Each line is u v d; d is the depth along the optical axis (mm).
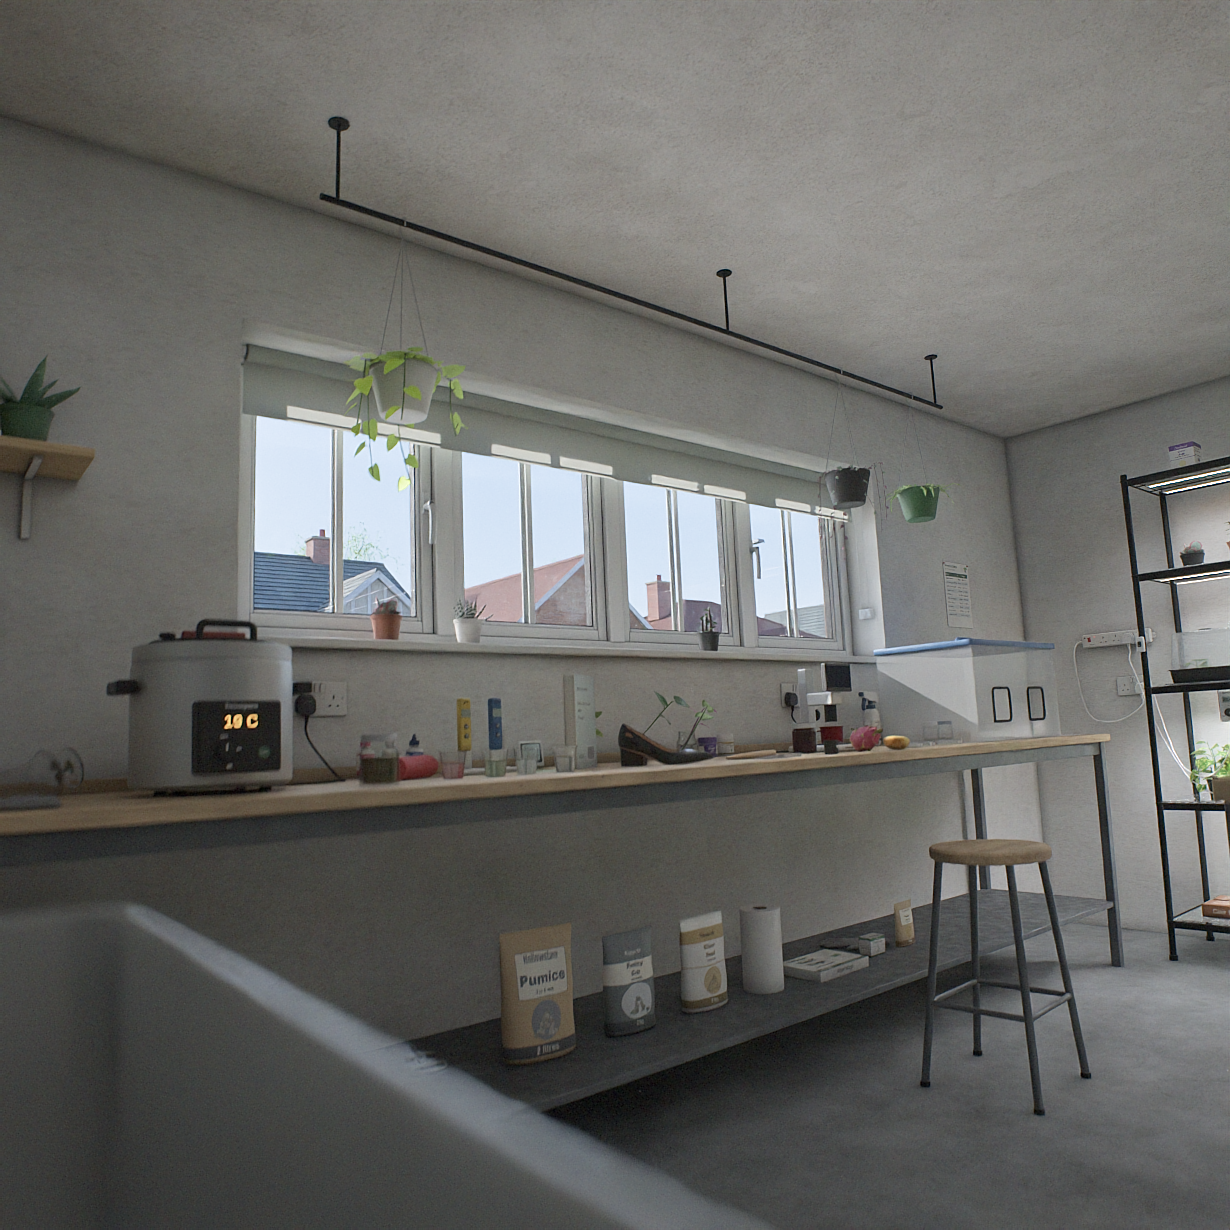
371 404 2581
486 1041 2230
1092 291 3074
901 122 2166
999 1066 2556
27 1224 432
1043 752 3306
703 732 3097
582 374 2961
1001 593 4477
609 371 3036
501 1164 180
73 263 2046
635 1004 2259
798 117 2139
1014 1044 2724
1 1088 436
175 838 1480
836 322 3263
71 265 2043
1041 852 2390
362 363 2049
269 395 2398
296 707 2228
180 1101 353
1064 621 4416
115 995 454
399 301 2570
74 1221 442
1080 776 4318
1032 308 3194
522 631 2902
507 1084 1941
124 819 1410
